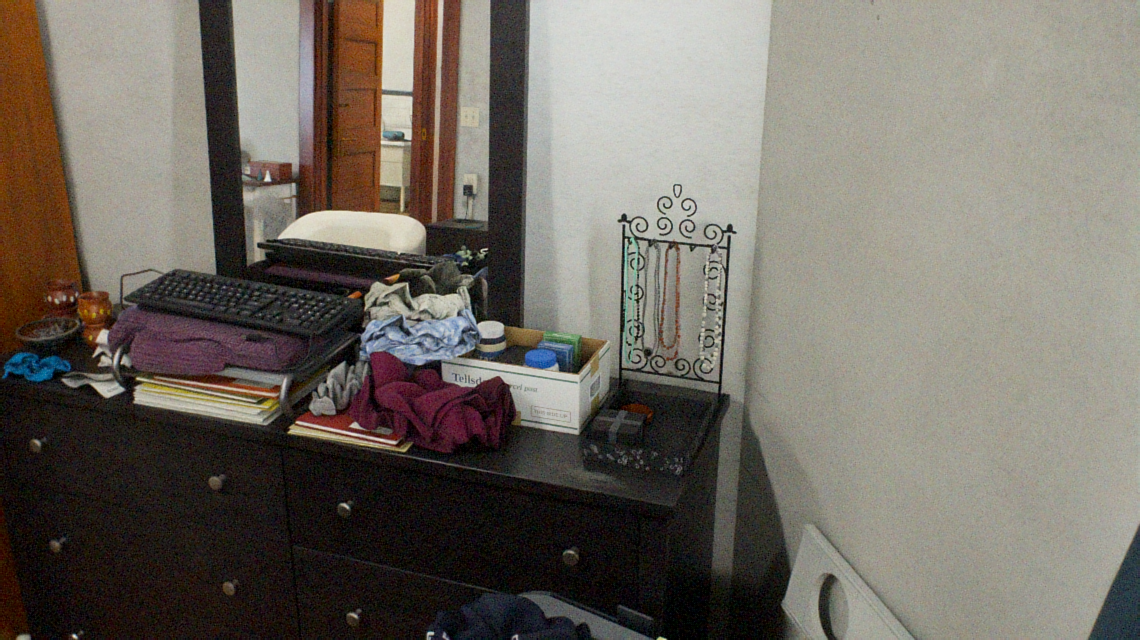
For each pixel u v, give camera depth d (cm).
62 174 248.5
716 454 211.0
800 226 181.1
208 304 202.7
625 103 199.7
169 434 204.8
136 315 208.0
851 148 162.2
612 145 203.3
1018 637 132.4
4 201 233.9
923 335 147.4
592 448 182.3
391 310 208.7
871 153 156.7
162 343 201.2
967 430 139.2
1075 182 115.9
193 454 204.4
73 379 213.4
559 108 204.5
